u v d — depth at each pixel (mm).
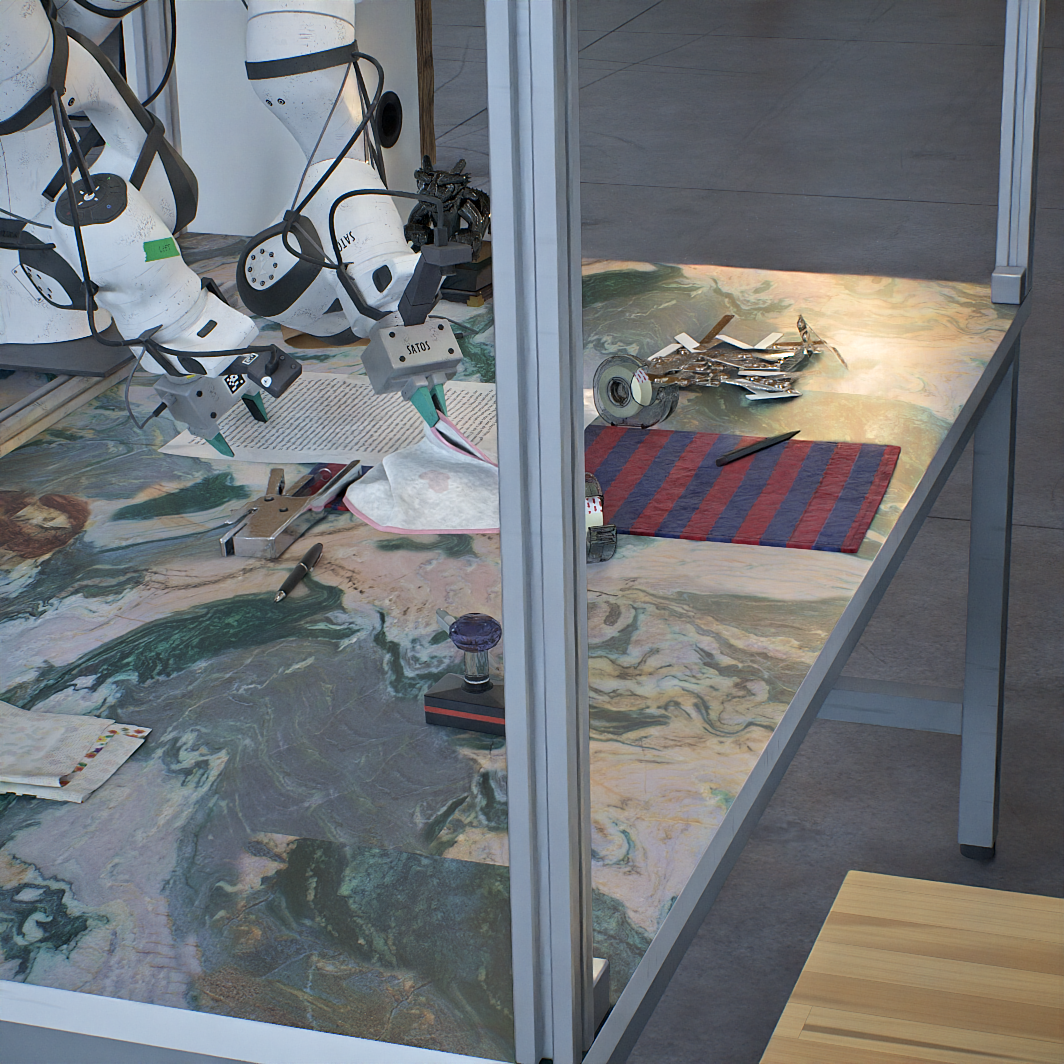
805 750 3811
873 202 6815
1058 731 3852
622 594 2360
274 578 2414
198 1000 1727
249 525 2488
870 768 3752
